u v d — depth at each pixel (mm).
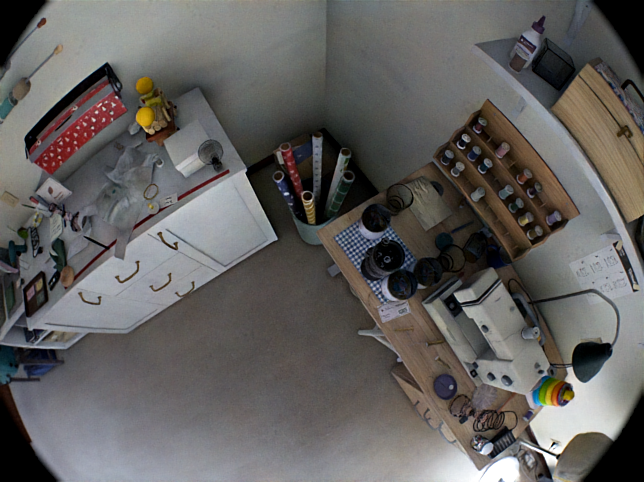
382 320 858
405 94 986
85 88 666
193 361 1477
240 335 1539
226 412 1377
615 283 464
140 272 1002
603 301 526
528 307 568
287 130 1718
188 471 1207
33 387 1243
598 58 242
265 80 1246
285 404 1405
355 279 904
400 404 1396
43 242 788
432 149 1046
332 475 1241
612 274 471
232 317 1574
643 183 209
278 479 1226
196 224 1006
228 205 1038
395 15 737
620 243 419
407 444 1302
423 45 738
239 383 1442
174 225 917
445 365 788
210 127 937
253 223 1307
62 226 810
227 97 1204
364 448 1305
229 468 1240
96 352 1449
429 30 671
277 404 1404
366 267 821
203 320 1564
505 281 892
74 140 707
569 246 621
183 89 1006
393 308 871
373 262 726
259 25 934
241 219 1200
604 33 198
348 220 972
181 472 1198
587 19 217
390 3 711
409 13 682
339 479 1229
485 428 707
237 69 1089
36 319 676
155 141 863
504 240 745
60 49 423
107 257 772
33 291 707
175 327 1543
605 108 232
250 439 1321
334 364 1487
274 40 1049
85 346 1455
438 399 763
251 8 835
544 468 1060
